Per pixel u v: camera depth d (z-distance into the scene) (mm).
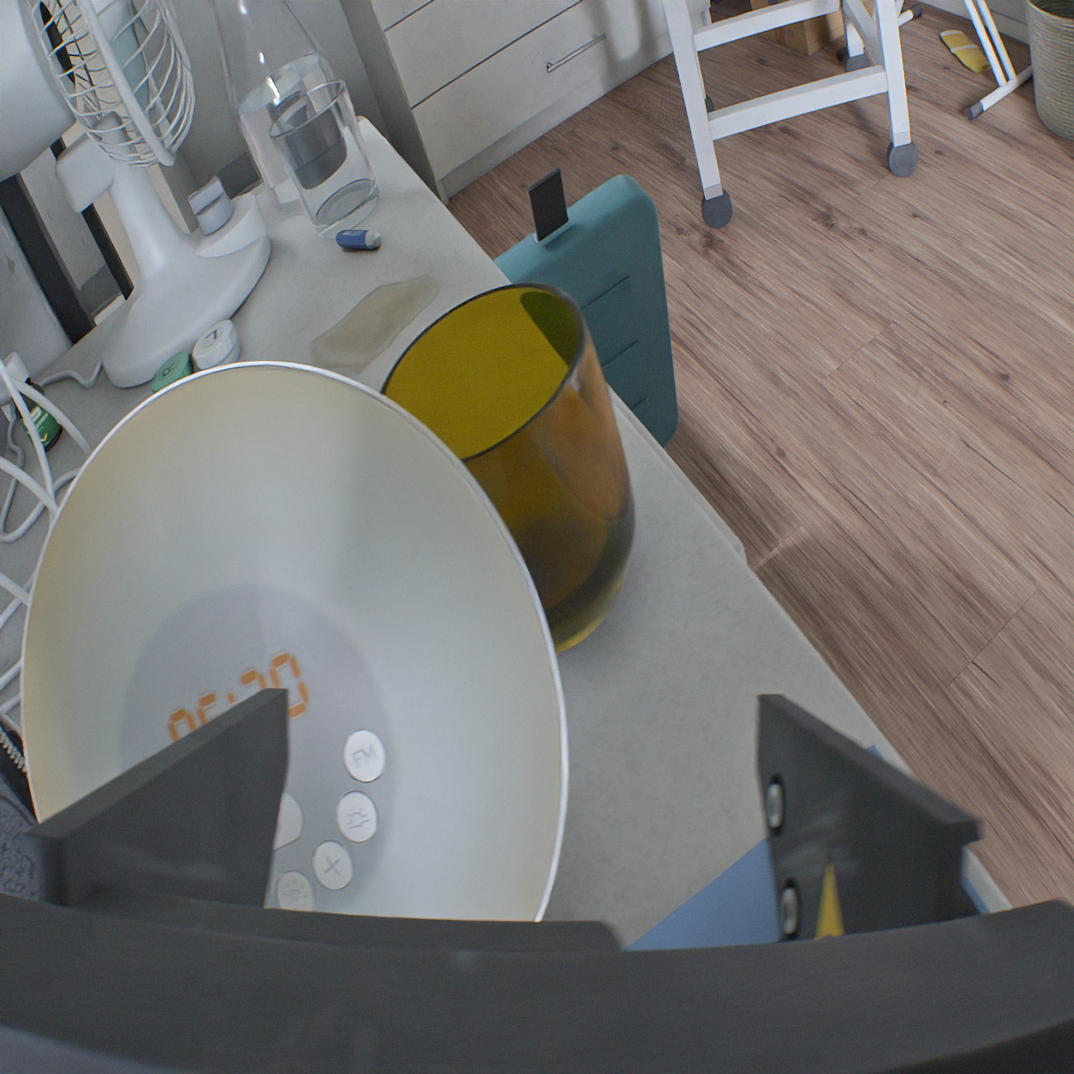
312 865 222
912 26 2181
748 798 256
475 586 221
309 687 219
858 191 1781
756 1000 53
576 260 950
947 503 1224
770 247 1770
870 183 1784
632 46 2478
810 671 274
